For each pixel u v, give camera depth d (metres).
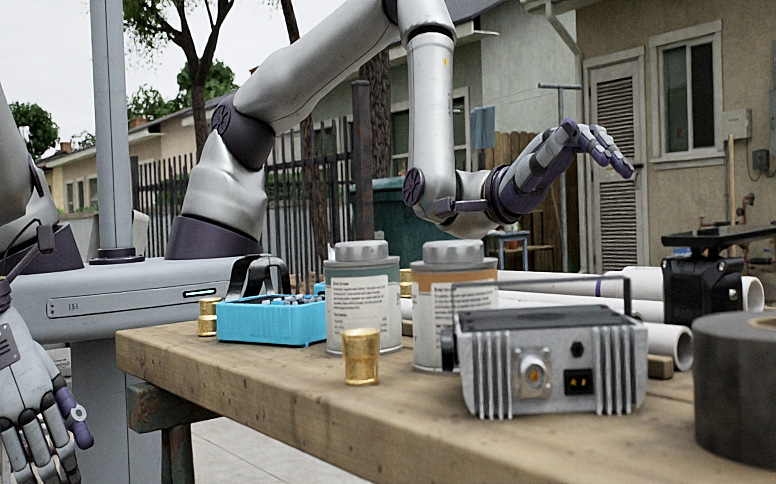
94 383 1.259
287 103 1.350
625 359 0.507
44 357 0.950
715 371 0.418
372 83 7.401
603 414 0.511
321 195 7.960
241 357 0.790
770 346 0.391
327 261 0.788
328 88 1.349
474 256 0.665
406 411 0.546
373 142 7.430
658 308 0.761
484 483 0.449
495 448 0.453
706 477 0.390
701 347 0.430
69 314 1.164
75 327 1.168
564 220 7.531
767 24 7.785
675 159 8.620
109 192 1.333
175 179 6.360
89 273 1.182
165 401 0.920
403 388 0.615
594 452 0.436
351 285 0.751
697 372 0.436
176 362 0.851
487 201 1.109
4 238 1.159
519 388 0.519
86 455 1.270
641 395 0.506
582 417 0.507
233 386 0.731
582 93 9.675
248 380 0.704
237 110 1.379
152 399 0.912
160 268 1.236
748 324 0.439
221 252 1.330
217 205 1.346
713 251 0.662
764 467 0.396
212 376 0.771
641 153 9.012
